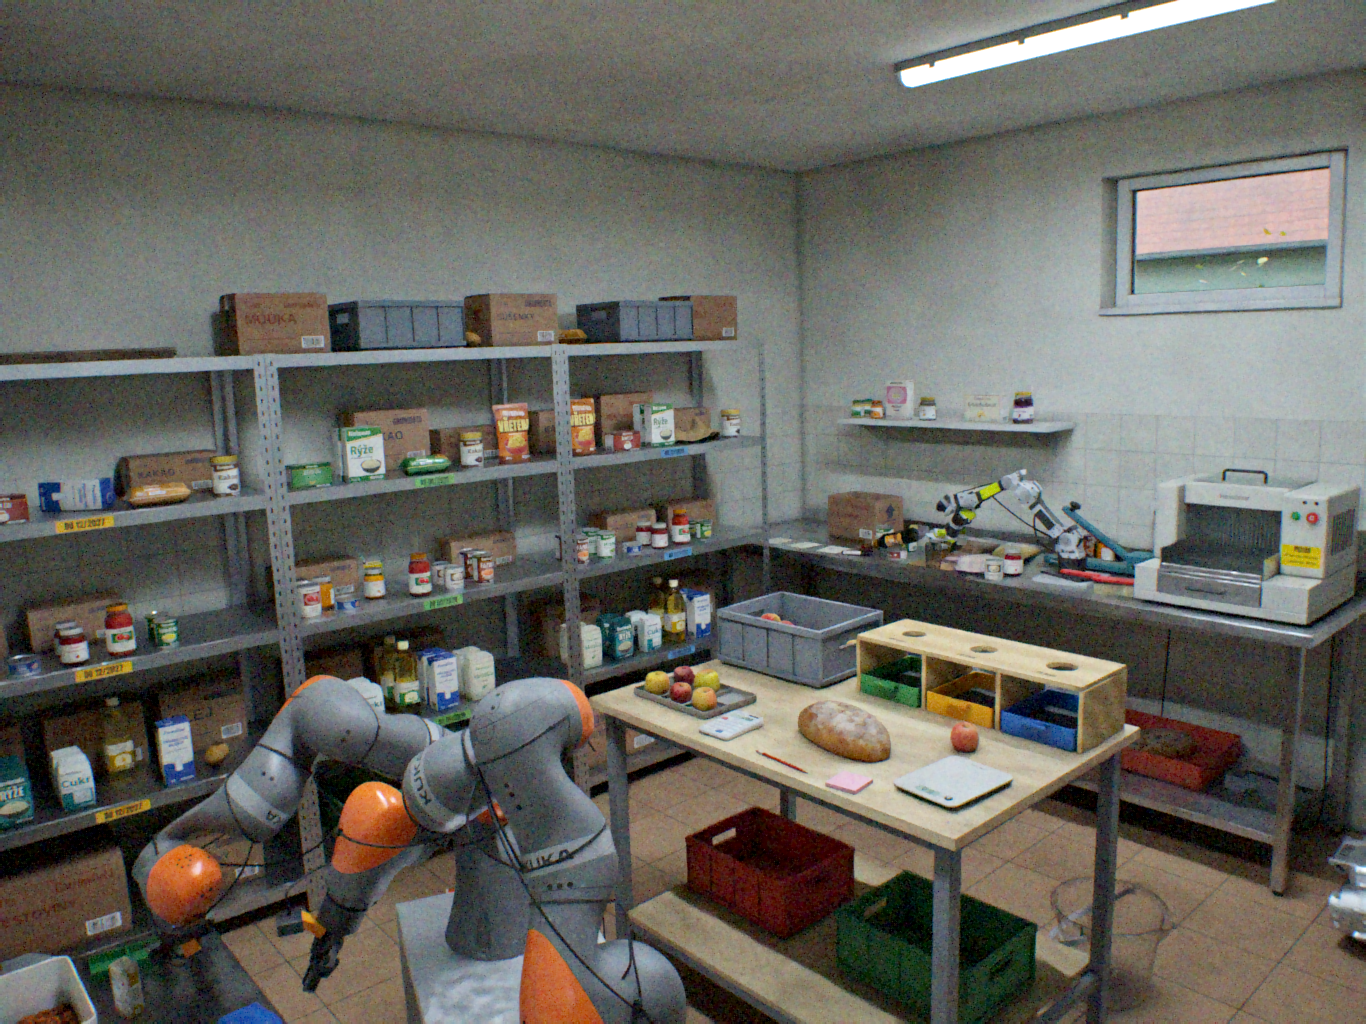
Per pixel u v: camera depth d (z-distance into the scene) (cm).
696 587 479.0
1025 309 438.0
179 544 343.0
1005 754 236.1
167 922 183.3
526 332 389.3
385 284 383.4
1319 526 316.4
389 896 346.3
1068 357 426.0
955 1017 209.6
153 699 330.9
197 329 340.4
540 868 144.6
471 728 148.5
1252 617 326.0
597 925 142.6
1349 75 334.5
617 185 450.0
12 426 306.8
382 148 377.2
